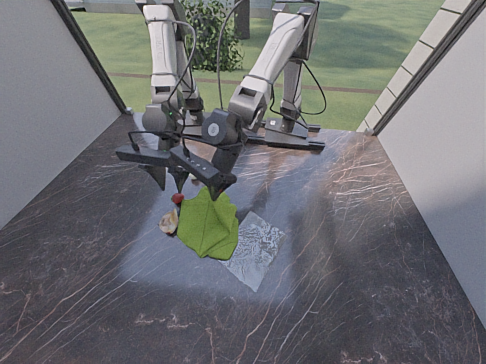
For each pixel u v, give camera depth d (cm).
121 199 58.7
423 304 41.1
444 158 50.9
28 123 55.2
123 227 52.5
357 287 43.2
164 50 40.5
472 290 41.3
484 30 45.0
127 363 34.8
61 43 61.4
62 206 56.8
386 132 75.4
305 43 38.8
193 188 61.7
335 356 35.6
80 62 68.3
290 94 56.6
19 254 47.5
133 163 69.1
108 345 36.4
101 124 80.5
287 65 47.3
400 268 46.0
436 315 39.9
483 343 37.0
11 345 36.3
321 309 40.4
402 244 49.9
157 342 36.7
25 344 36.4
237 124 33.6
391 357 35.6
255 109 34.3
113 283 43.4
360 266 46.2
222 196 59.4
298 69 46.8
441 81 54.4
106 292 42.2
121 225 52.9
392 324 38.8
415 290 42.9
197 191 60.9
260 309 40.3
